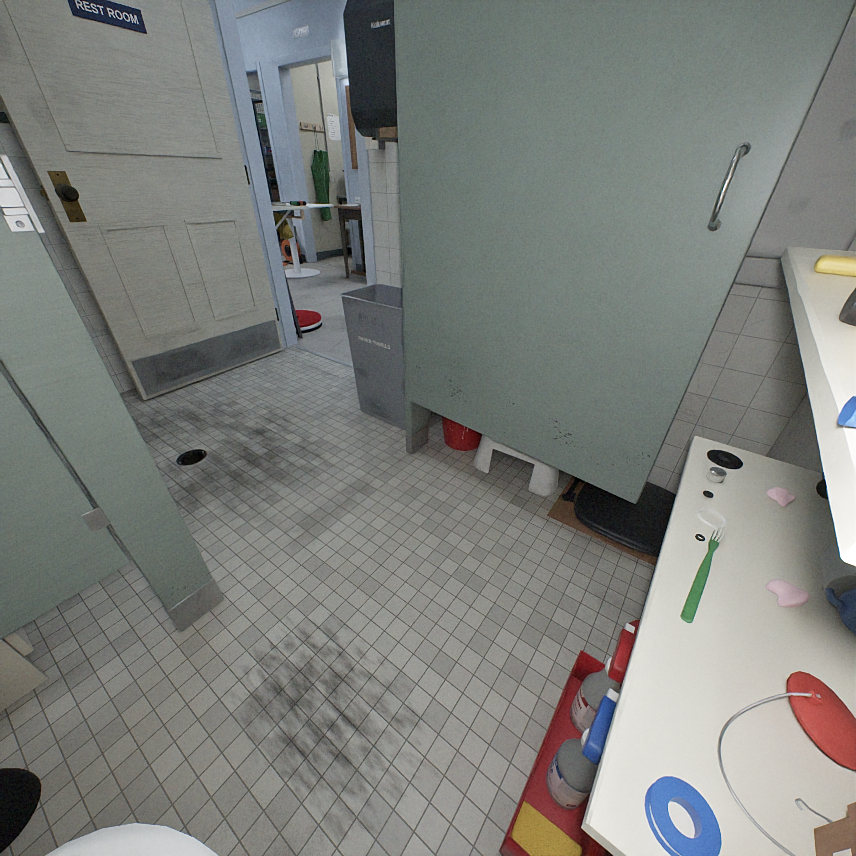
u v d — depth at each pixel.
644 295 0.811
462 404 1.307
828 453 0.158
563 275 0.905
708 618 0.451
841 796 0.321
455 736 0.844
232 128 1.978
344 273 4.858
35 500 0.683
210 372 2.299
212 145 1.930
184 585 0.987
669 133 0.680
